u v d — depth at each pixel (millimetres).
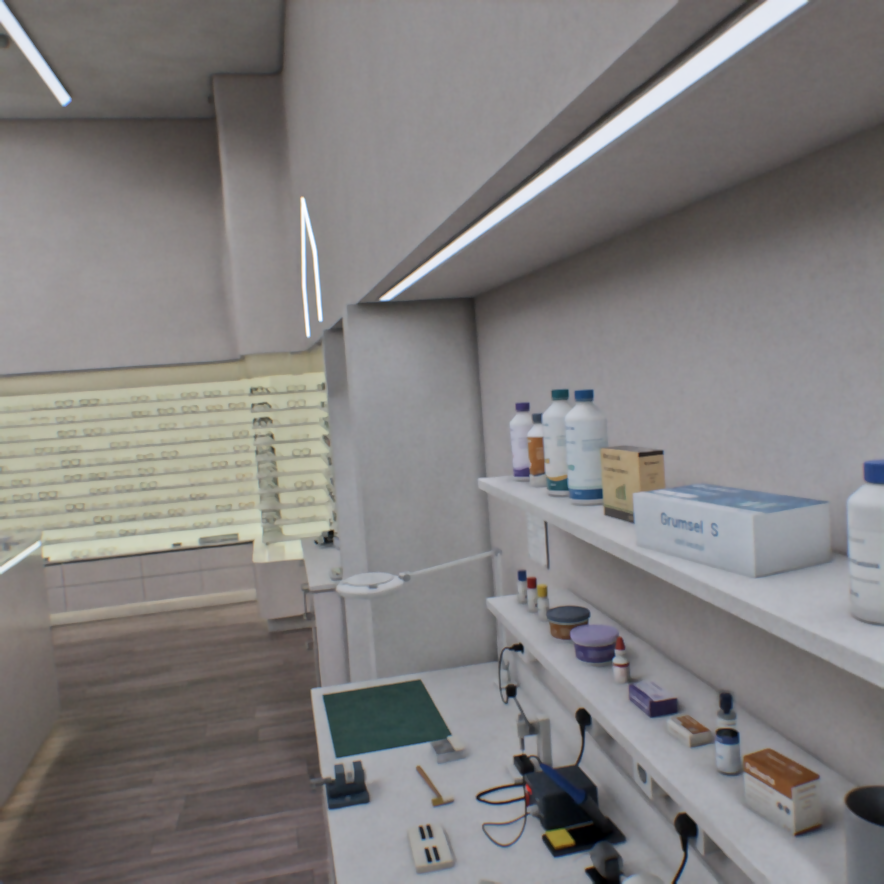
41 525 6671
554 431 1512
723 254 1156
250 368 5861
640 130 809
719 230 1161
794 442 1036
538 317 1959
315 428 6149
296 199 5334
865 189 878
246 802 3581
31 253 6339
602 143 839
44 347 6402
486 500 2593
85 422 6693
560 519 1328
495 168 939
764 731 1126
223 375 6746
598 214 1256
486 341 2440
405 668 2571
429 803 1759
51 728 4541
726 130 831
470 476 2577
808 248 977
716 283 1181
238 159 5711
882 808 785
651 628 1495
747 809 938
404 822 1691
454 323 2534
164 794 3705
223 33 4997
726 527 920
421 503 2548
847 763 989
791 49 618
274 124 5746
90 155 6384
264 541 5975
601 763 1767
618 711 1224
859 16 565
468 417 2563
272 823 3395
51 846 3340
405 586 2554
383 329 2488
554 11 724
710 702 1232
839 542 968
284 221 5802
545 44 752
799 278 998
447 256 1582
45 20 4658
